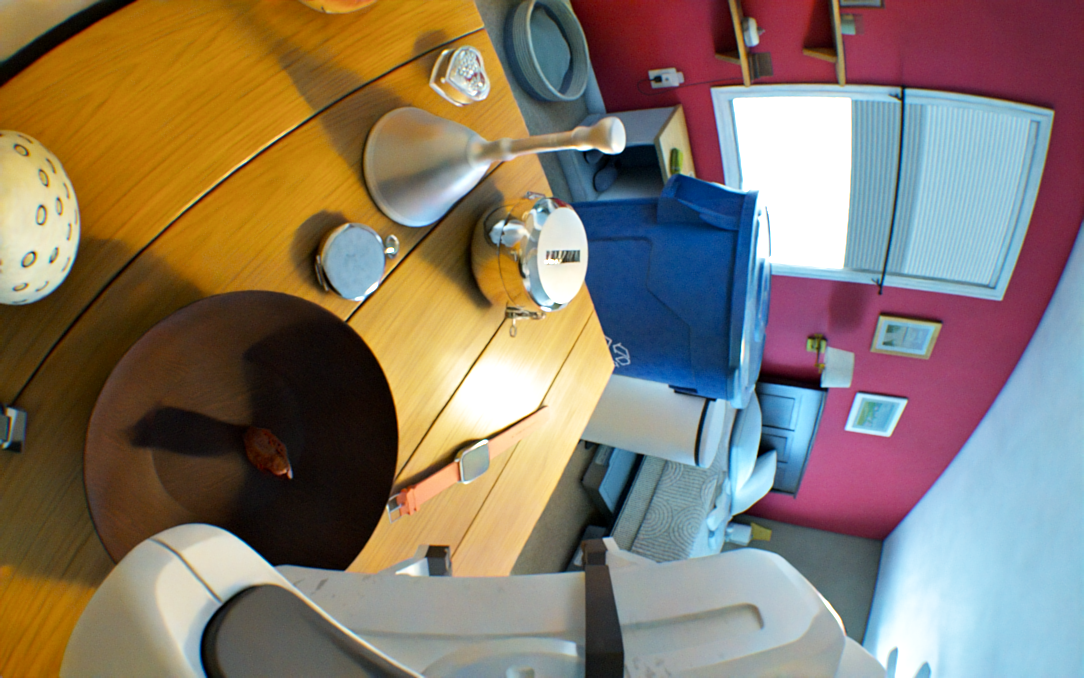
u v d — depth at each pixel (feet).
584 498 7.971
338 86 0.782
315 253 0.818
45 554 0.368
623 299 3.979
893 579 9.547
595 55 5.676
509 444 1.439
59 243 0.268
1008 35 2.444
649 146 6.403
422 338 1.096
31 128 0.318
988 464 5.799
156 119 0.499
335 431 0.843
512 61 4.656
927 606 6.527
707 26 4.636
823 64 4.244
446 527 1.241
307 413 0.824
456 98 1.048
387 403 0.829
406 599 0.411
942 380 6.561
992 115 3.297
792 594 0.367
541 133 5.485
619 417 6.286
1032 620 2.729
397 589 0.430
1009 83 2.837
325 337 0.743
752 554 0.472
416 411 1.104
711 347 3.581
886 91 3.985
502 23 4.516
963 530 6.132
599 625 0.315
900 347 6.633
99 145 0.427
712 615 0.371
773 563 0.440
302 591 0.401
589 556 0.588
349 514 0.816
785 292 7.275
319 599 0.390
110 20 0.368
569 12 5.004
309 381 0.800
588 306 1.824
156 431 0.566
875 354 7.115
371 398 0.830
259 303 0.611
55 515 0.398
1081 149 2.557
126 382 0.459
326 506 0.811
